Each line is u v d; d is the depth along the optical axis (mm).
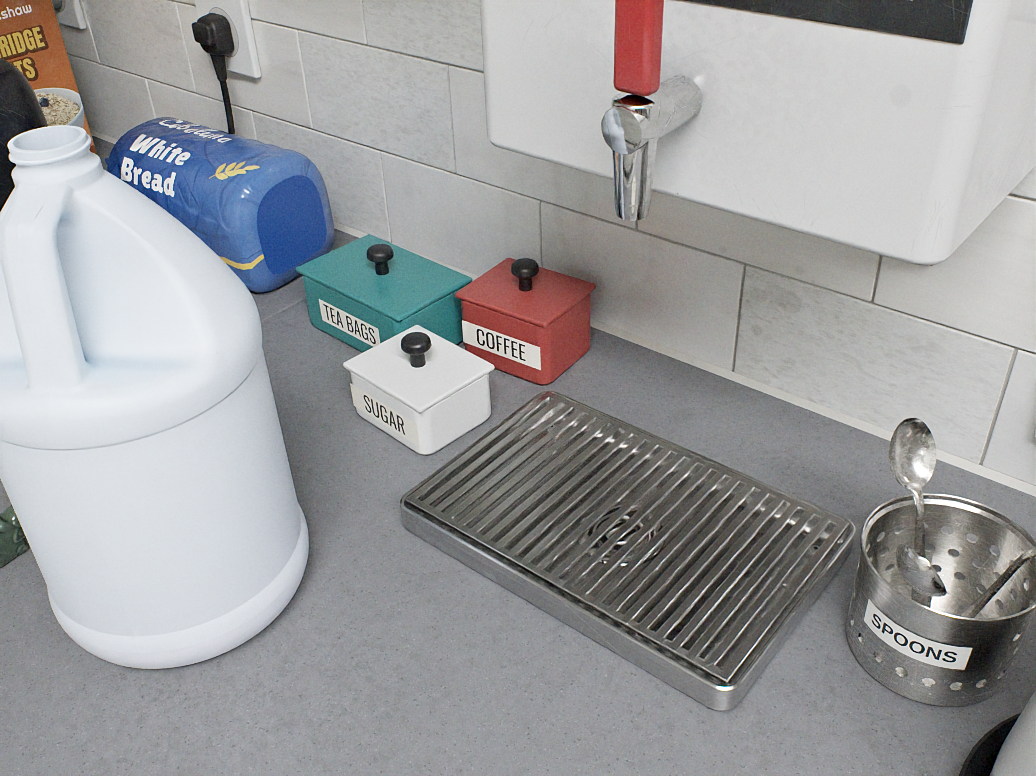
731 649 582
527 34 572
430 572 646
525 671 579
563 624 607
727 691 536
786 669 574
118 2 1143
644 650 562
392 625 610
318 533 680
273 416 572
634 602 614
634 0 458
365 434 770
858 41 453
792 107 489
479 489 673
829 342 743
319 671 583
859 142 476
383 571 648
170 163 939
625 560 642
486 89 615
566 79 570
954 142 449
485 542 631
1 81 930
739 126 513
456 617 614
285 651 596
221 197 899
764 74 490
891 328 704
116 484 497
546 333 784
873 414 748
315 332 896
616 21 470
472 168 899
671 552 619
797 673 572
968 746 529
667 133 543
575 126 582
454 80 862
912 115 453
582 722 549
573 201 840
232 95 1086
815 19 460
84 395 471
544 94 585
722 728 543
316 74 977
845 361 742
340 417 789
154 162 948
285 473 594
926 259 484
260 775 528
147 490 504
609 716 551
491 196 901
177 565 537
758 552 616
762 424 765
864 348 726
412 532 672
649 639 565
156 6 1098
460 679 575
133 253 485
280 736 547
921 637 524
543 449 741
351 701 565
